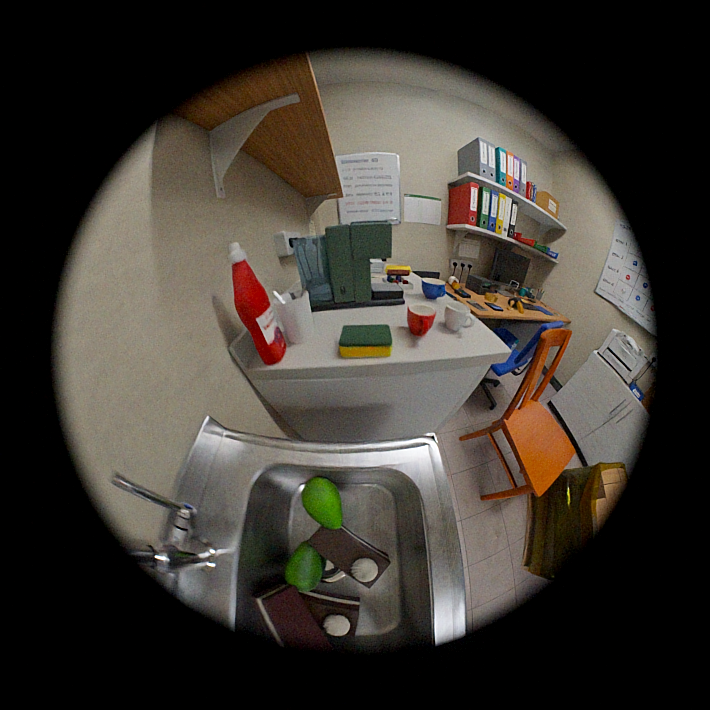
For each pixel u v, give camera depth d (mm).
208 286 182
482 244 965
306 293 282
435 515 100
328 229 299
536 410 462
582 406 397
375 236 311
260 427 307
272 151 173
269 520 130
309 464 162
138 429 60
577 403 451
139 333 76
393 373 275
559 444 284
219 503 102
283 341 294
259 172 221
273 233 372
